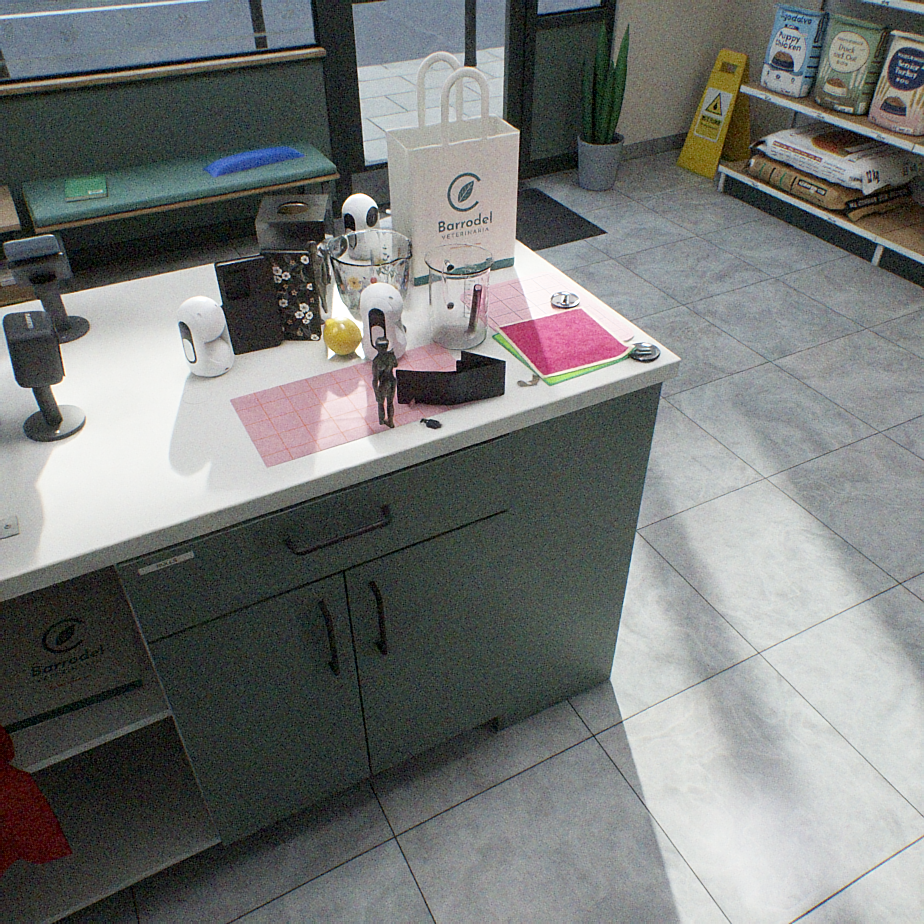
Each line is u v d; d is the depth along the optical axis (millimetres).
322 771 1638
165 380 1408
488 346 1485
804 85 3873
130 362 1452
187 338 1362
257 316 1439
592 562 1705
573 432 1445
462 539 1439
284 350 1480
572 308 1577
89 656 1454
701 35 4576
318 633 1400
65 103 3384
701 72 4713
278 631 1351
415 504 1333
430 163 1523
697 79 4727
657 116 4740
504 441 1348
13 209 3158
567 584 1708
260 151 3516
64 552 1094
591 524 1627
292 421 1313
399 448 1258
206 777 1476
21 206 3518
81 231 3680
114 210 3189
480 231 1648
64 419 1310
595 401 1403
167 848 1614
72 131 3450
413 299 1622
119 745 1785
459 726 1788
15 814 1342
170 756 1763
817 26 3725
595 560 1706
